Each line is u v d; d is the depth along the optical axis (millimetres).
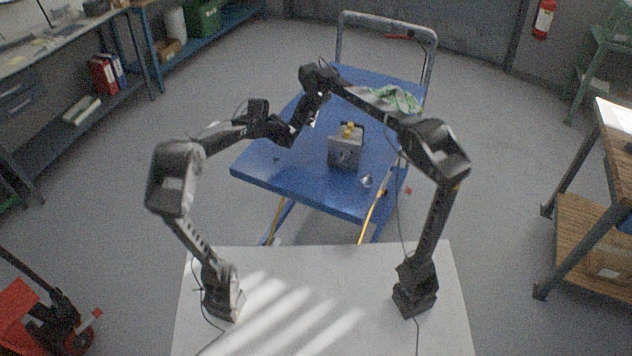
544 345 1432
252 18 4060
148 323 1561
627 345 1391
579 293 1605
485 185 2182
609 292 1377
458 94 2899
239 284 950
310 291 1035
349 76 1635
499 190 2151
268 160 1253
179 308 984
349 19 3781
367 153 1275
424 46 3516
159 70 2798
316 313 986
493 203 2079
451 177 627
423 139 649
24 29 1953
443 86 2978
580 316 1512
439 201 741
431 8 3259
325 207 1126
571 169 1705
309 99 1045
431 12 3290
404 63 3242
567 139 2530
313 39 3585
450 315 966
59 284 1660
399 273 874
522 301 1616
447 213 729
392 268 1084
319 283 1053
